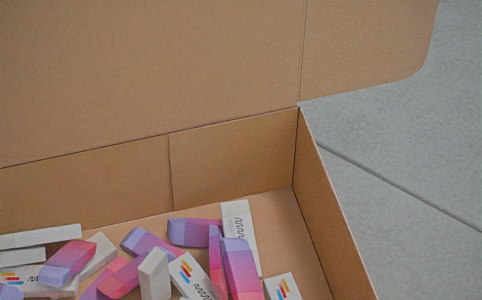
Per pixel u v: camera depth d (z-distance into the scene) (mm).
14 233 720
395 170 802
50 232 727
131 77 643
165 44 628
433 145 817
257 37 645
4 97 626
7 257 710
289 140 739
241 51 652
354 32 667
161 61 639
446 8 912
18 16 578
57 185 710
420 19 674
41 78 622
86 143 682
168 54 635
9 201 710
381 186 793
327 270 731
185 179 743
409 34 683
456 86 855
